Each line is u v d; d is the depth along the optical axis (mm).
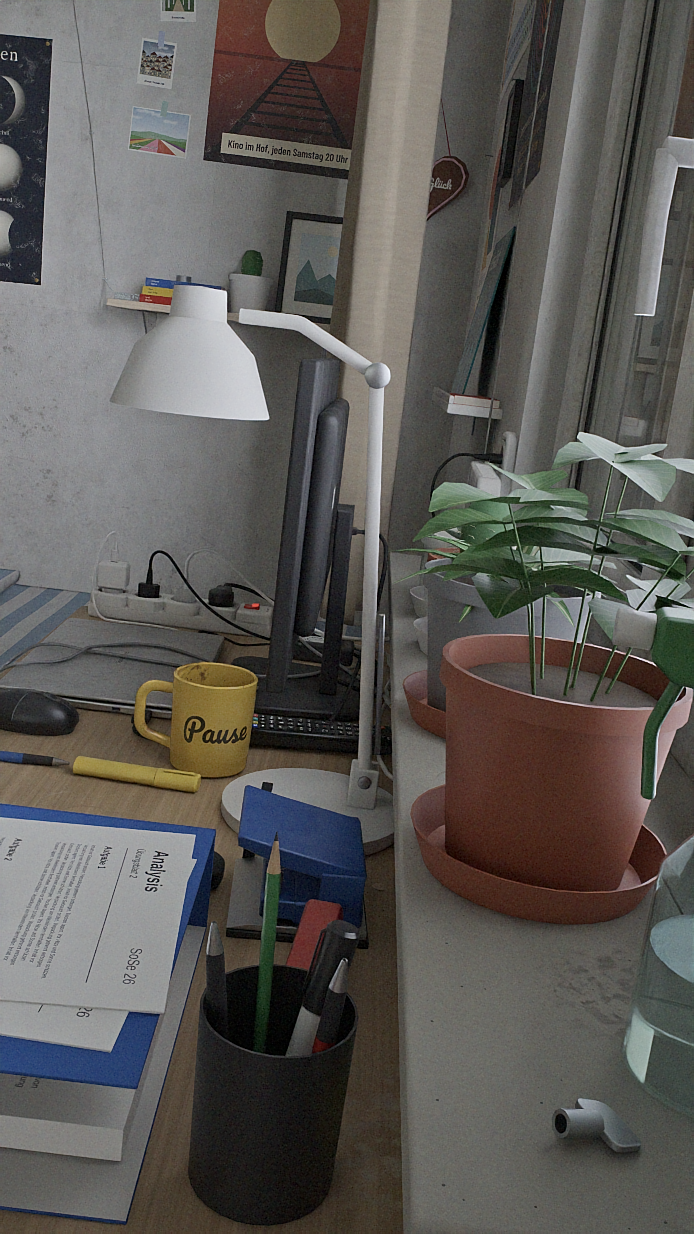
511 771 571
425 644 1074
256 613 1593
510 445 1556
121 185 2747
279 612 1064
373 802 992
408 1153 402
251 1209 529
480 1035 475
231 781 1072
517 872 588
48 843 721
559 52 1605
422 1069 447
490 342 2123
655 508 931
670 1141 421
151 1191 547
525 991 513
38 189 2753
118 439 2898
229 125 2702
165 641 1460
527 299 1634
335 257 2746
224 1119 523
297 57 2660
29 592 2827
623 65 1318
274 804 856
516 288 1794
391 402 1903
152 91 2692
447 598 831
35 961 587
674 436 899
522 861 585
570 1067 460
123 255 2787
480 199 2726
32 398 2880
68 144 2727
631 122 1330
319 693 1337
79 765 1037
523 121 1978
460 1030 477
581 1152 409
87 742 1126
